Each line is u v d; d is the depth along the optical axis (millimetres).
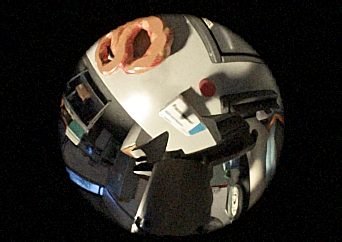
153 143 118
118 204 992
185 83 125
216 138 81
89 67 549
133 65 75
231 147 56
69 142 869
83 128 674
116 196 927
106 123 2078
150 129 252
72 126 485
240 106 102
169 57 90
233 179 100
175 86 133
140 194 1209
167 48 62
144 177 1536
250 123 74
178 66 102
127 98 167
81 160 1225
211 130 92
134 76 122
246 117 90
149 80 128
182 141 277
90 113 1714
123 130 2154
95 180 1460
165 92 146
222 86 110
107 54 59
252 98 81
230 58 52
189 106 147
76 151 1120
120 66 76
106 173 2122
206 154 61
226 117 55
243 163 70
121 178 1226
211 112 162
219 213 424
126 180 1227
